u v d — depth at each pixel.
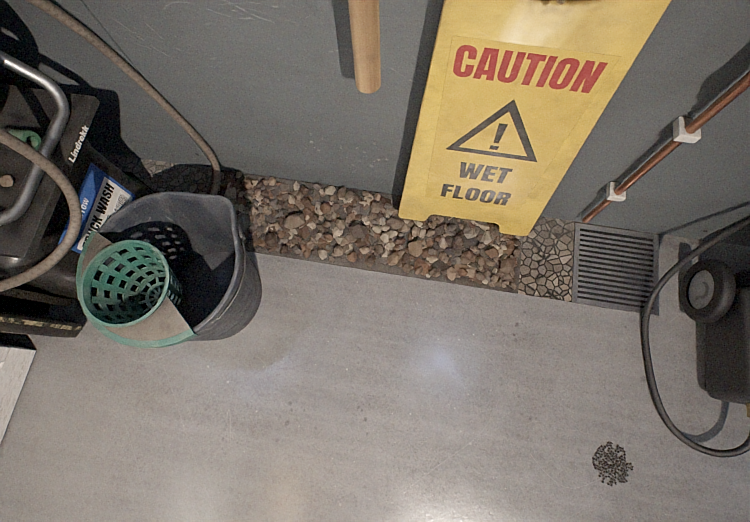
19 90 0.705
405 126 0.780
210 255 1.023
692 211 0.899
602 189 0.875
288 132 0.866
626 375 0.936
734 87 0.540
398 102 0.718
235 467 0.895
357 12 0.372
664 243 1.019
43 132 0.681
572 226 1.034
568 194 0.919
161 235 0.889
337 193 1.039
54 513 0.875
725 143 0.679
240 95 0.771
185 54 0.688
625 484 0.876
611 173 0.814
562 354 0.950
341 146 0.885
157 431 0.917
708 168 0.749
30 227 0.632
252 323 0.980
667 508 0.863
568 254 1.015
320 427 0.915
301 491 0.880
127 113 0.897
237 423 0.919
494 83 0.543
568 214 1.009
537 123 0.600
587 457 0.891
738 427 0.903
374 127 0.800
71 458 0.904
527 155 0.675
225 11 0.589
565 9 0.432
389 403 0.927
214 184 1.036
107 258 0.734
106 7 0.617
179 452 0.904
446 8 0.453
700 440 0.897
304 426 0.916
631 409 0.916
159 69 0.736
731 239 0.994
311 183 1.071
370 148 0.874
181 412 0.927
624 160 0.767
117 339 0.709
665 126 0.665
